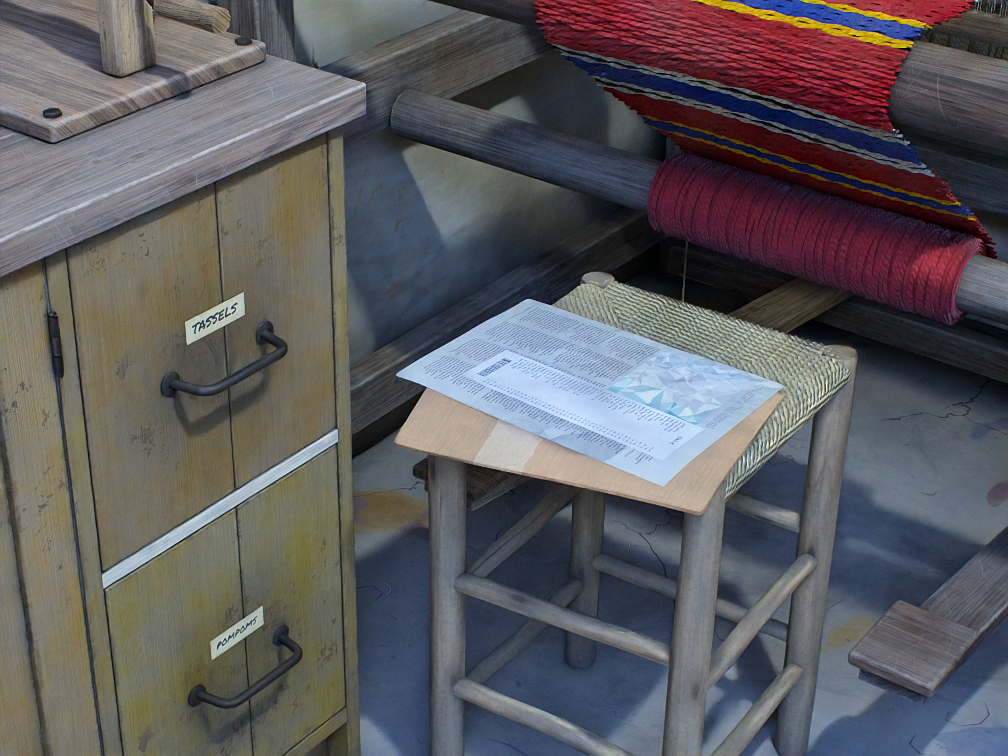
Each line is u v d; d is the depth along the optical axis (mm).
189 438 1567
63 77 1538
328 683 1866
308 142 1574
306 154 1577
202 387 1512
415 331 2469
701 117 1835
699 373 1714
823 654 2159
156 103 1536
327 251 1643
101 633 1552
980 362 2639
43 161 1428
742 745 1831
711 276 2870
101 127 1490
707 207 1962
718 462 1581
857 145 1667
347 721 1920
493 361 1726
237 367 1590
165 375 1517
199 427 1574
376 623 2196
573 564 2060
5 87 1516
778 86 1600
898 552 2344
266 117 1515
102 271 1420
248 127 1496
